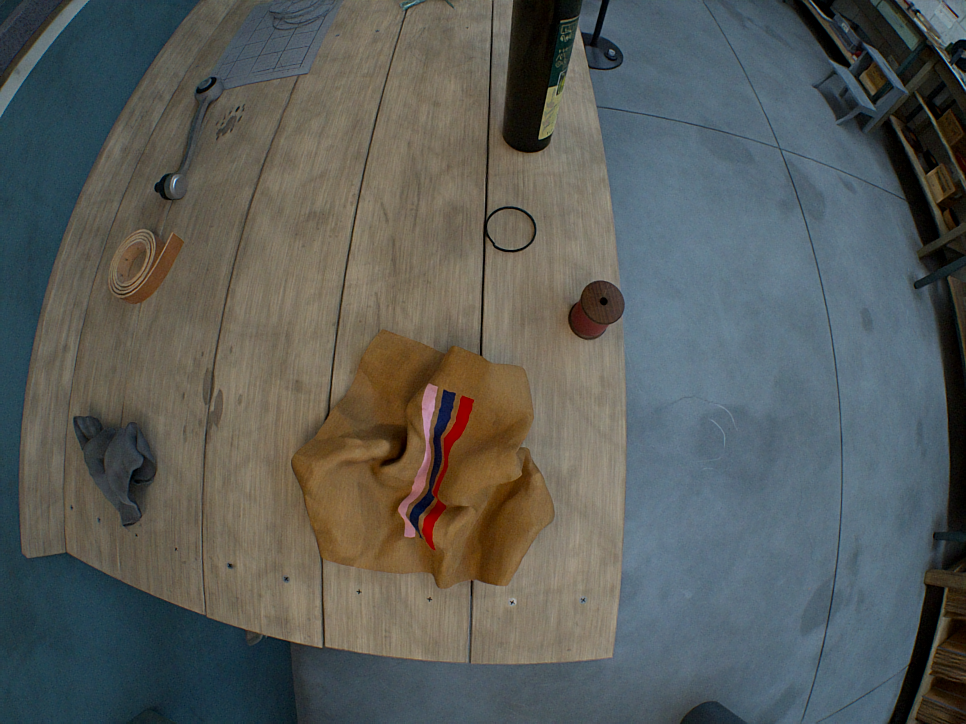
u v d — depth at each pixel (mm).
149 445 350
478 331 401
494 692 1013
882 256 1414
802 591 1059
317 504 311
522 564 349
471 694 1011
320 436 342
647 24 1747
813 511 1136
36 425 309
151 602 499
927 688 670
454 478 316
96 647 332
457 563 333
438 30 520
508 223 431
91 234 398
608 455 373
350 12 542
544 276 416
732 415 1231
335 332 402
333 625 330
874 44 1575
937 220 1261
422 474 353
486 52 504
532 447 375
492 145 458
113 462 304
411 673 1029
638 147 1491
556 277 416
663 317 1312
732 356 1280
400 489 360
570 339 400
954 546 1017
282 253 423
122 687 349
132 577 327
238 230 431
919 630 919
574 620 334
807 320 1318
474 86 484
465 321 404
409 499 350
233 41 534
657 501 1167
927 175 1303
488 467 307
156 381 386
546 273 417
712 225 1407
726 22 1831
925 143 1425
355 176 447
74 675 263
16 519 260
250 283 414
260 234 429
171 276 418
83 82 315
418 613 336
